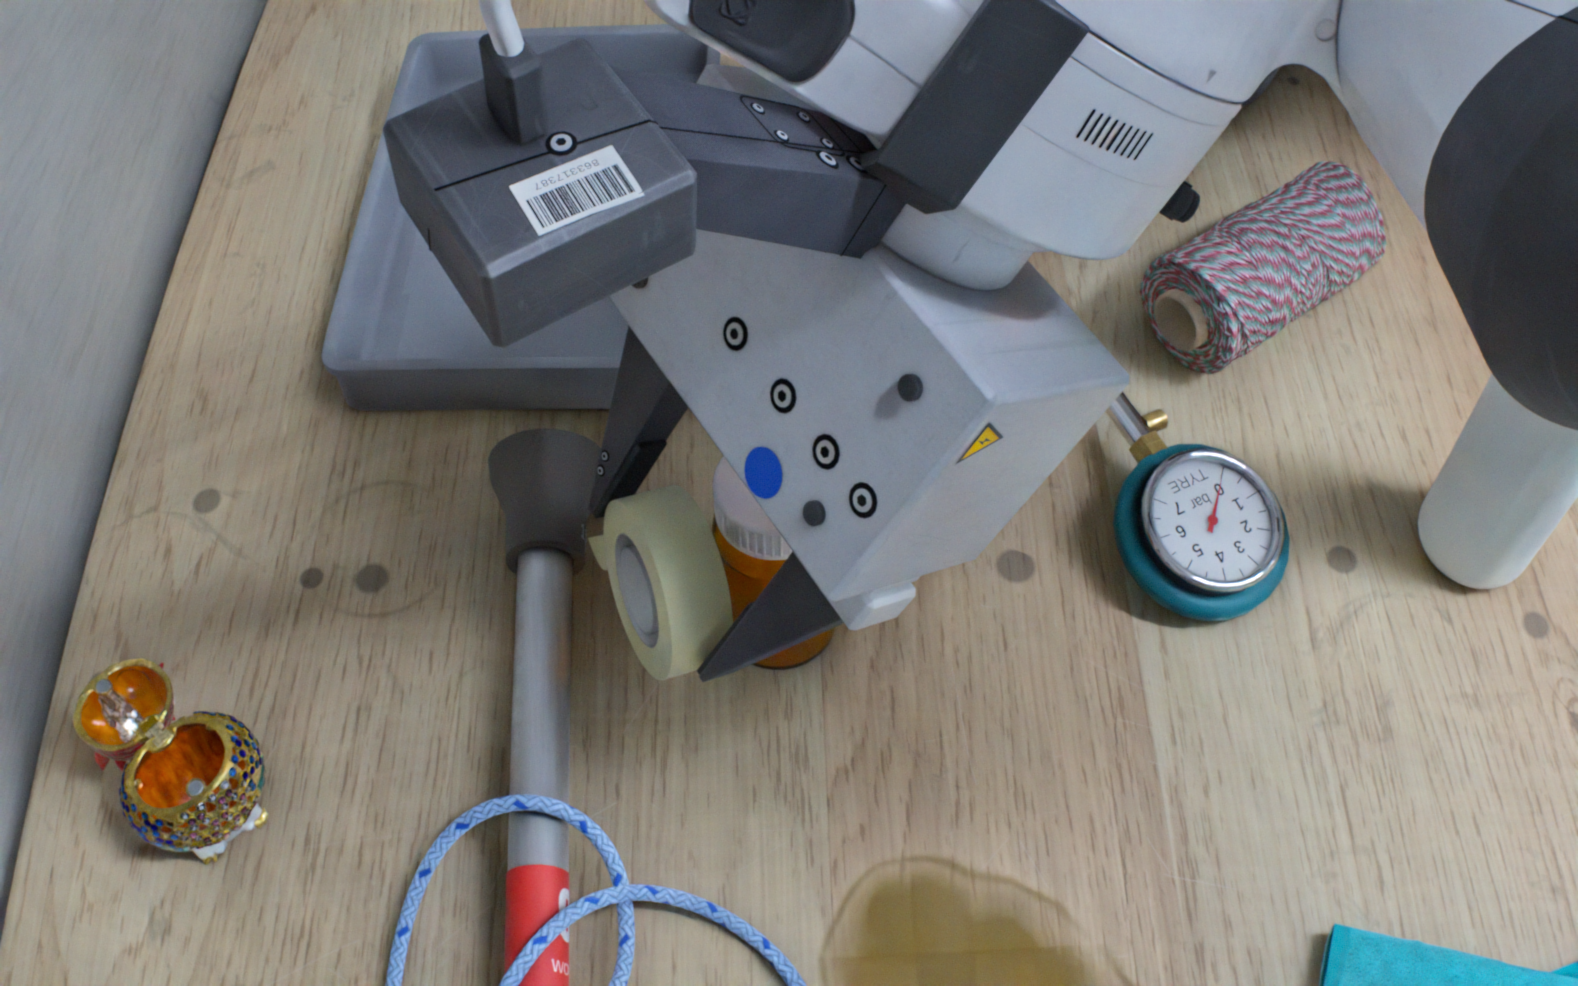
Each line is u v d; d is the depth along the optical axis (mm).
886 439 320
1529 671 467
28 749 481
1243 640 480
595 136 245
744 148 267
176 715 474
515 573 489
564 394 537
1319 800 444
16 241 482
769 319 340
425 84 649
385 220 591
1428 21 251
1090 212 293
